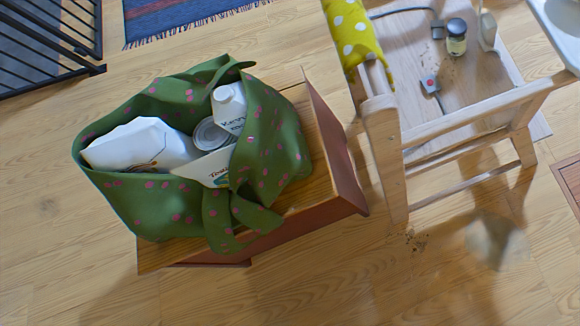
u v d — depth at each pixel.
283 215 0.828
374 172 1.316
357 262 1.194
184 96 0.754
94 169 0.680
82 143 0.691
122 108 0.725
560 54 0.633
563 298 1.152
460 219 1.249
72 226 1.240
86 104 1.427
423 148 0.776
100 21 1.539
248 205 0.752
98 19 1.534
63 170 1.320
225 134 0.796
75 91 1.450
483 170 1.319
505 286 1.165
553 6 0.685
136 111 0.758
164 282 1.170
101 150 0.678
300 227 1.039
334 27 0.522
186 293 1.157
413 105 0.817
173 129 0.765
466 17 0.916
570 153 1.345
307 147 0.869
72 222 1.246
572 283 1.169
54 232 1.233
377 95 0.478
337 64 1.500
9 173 1.315
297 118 0.885
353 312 1.136
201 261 0.939
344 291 1.160
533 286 1.165
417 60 0.864
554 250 1.209
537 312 1.136
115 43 1.543
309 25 1.580
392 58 0.867
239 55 1.518
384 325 1.122
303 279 1.174
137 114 0.767
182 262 0.884
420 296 1.154
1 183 1.301
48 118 1.403
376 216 1.253
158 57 1.514
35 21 1.240
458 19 0.792
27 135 1.374
